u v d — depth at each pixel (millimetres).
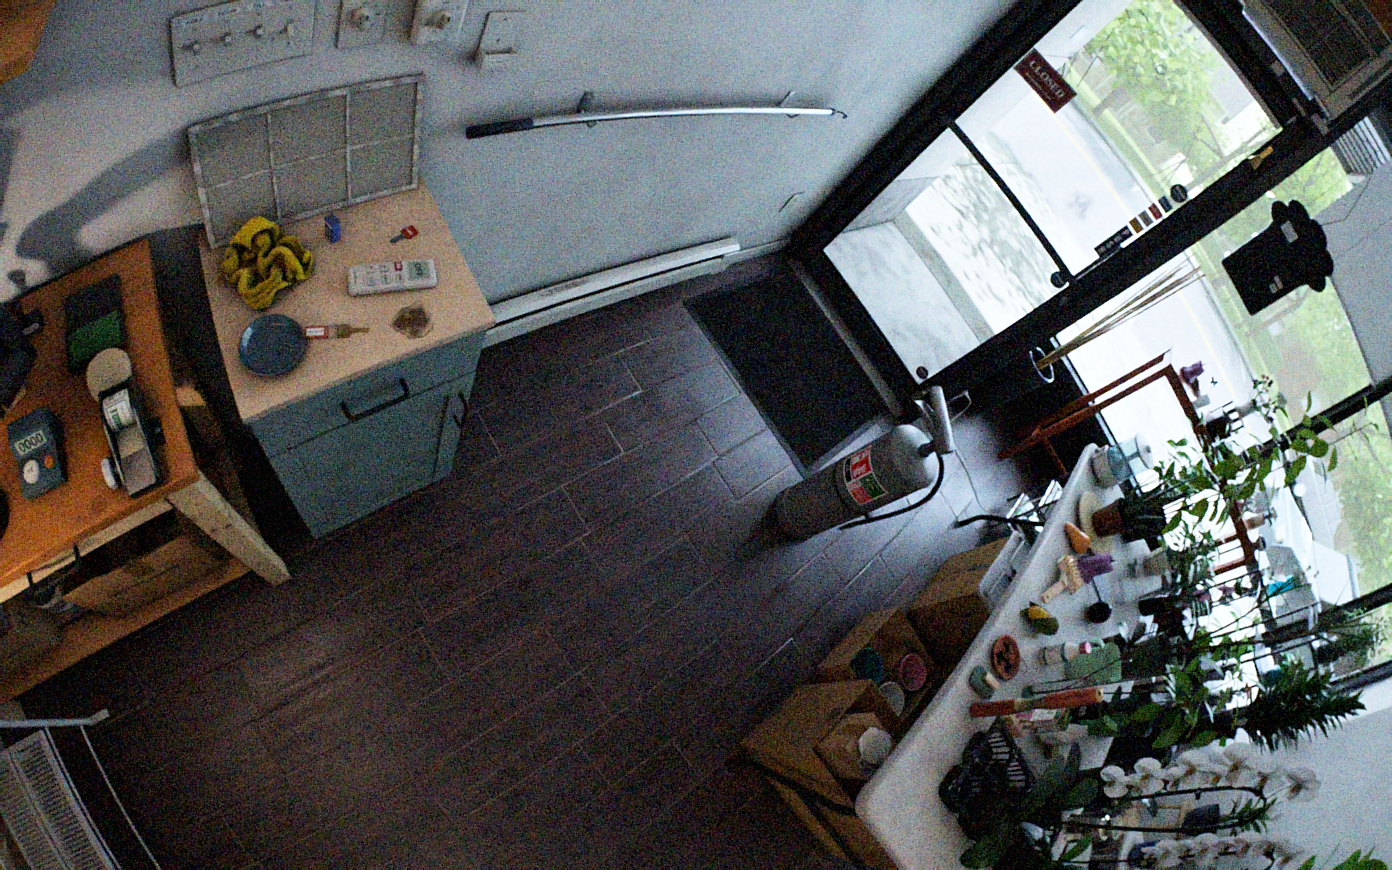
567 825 1308
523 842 1231
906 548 2331
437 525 1516
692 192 1745
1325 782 1305
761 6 1067
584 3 829
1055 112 1661
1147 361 2399
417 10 636
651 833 1397
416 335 832
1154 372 2171
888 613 1957
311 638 1210
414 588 1411
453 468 1607
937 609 2082
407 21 655
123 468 470
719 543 1930
